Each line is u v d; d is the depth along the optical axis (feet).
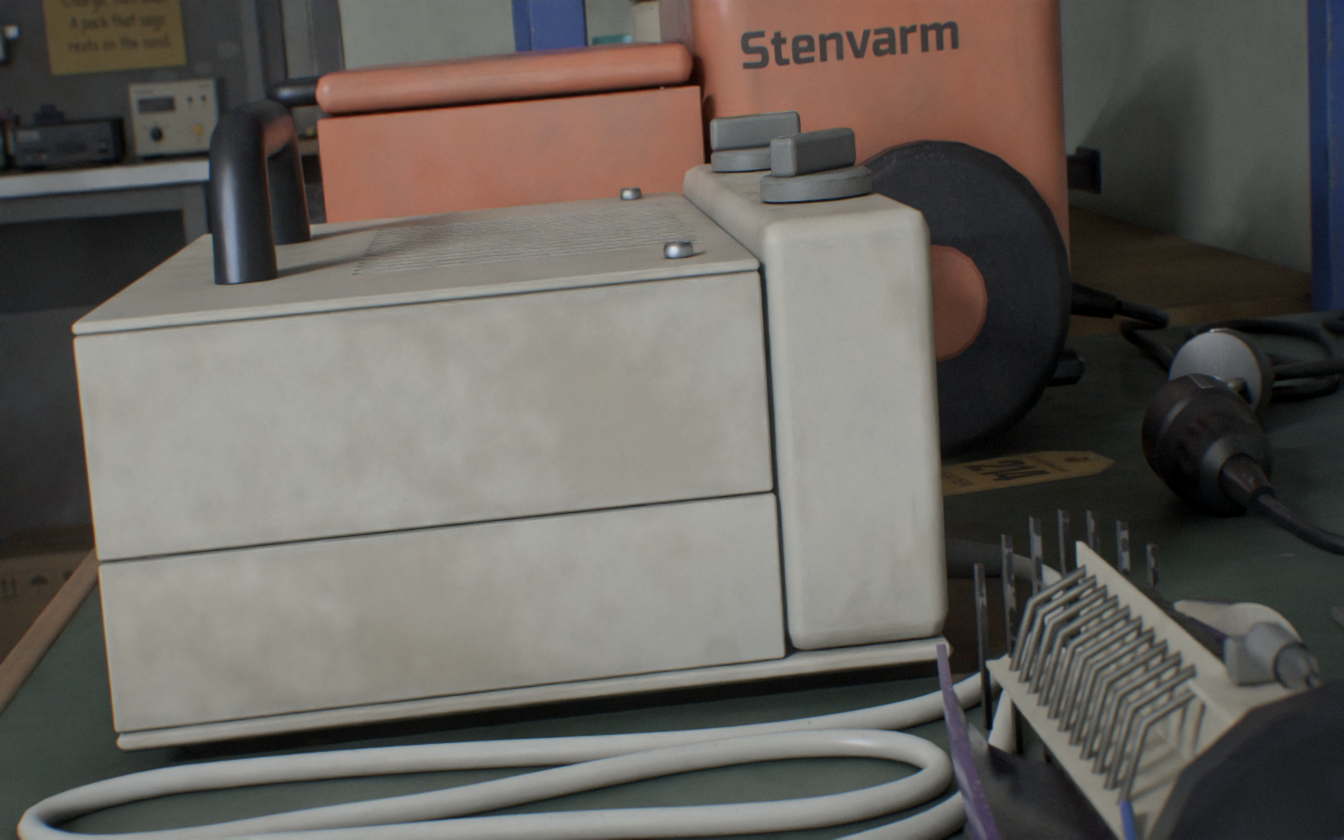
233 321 1.841
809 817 1.621
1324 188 3.932
